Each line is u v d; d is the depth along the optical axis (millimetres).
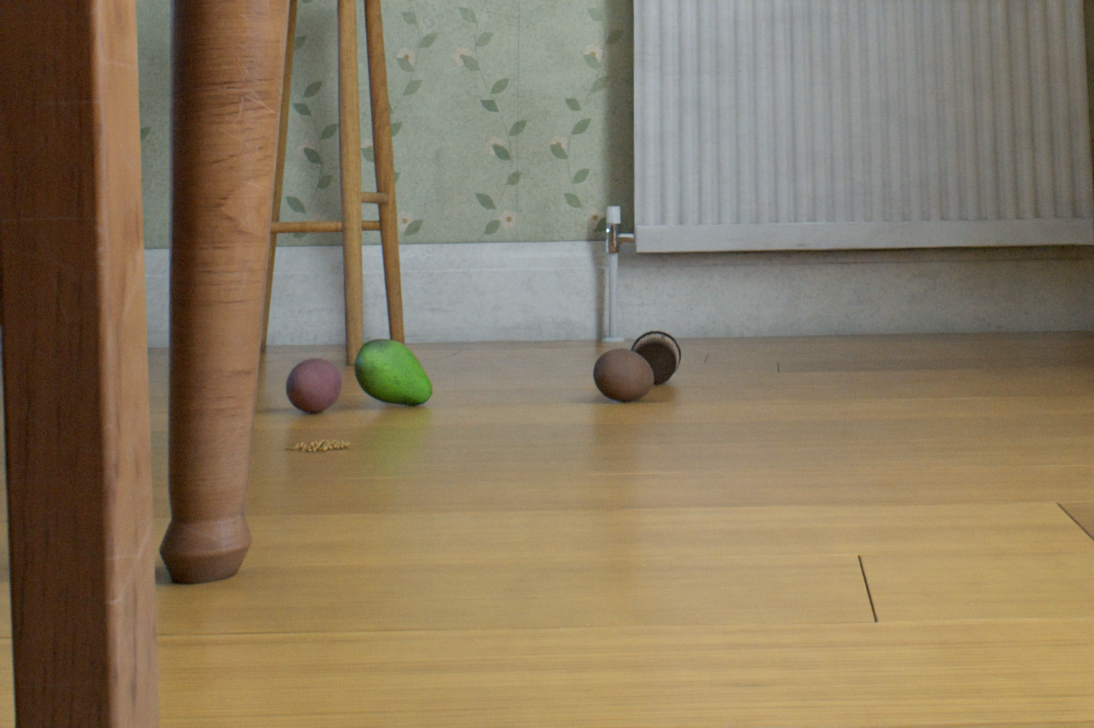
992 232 2324
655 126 2360
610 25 2484
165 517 985
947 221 2327
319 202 2435
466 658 654
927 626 692
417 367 1555
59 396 372
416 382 1546
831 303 2385
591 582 787
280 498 1046
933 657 643
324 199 2436
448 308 2387
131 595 374
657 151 2354
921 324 2379
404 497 1041
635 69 2377
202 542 799
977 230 2325
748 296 2388
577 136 2452
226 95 833
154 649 385
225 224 825
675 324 2381
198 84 832
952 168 2342
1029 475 1083
